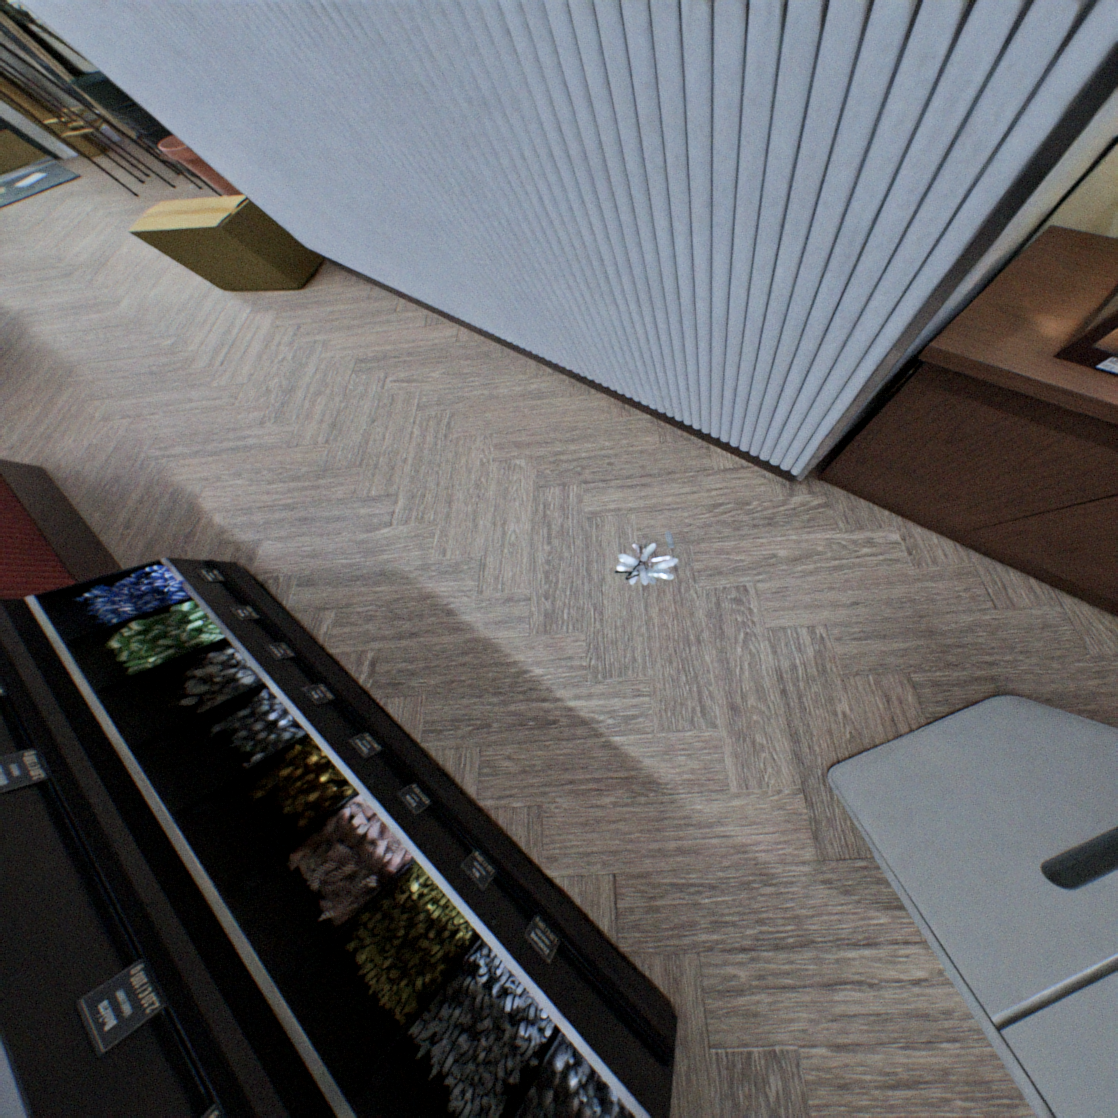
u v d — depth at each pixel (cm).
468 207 63.4
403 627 89.7
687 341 63.1
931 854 44.5
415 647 87.4
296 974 48.8
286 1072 42.3
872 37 23.0
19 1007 30.7
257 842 58.9
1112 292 42.9
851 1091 54.5
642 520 96.7
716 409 80.1
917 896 40.2
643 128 35.5
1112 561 60.7
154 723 65.9
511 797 73.3
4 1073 28.2
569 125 39.6
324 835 59.1
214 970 46.0
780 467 92.7
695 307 55.4
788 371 56.9
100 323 156.4
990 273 53.8
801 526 92.5
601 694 79.9
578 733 77.1
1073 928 32.4
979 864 41.1
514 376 123.1
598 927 64.2
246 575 97.0
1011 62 21.1
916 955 59.8
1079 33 19.4
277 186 105.2
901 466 69.1
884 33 22.6
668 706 77.9
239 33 55.3
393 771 69.2
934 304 35.2
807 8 23.5
